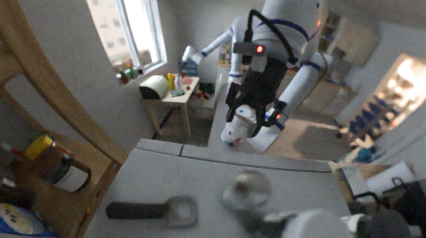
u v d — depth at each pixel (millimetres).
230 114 260
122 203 124
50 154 132
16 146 244
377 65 859
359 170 344
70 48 431
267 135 521
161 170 176
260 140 538
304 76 448
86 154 261
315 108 1985
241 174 90
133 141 1240
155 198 144
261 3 1128
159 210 125
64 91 110
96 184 203
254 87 199
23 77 240
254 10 94
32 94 300
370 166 356
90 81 634
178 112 2239
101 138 188
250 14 98
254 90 200
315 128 1842
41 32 247
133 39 1002
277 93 1999
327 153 1397
